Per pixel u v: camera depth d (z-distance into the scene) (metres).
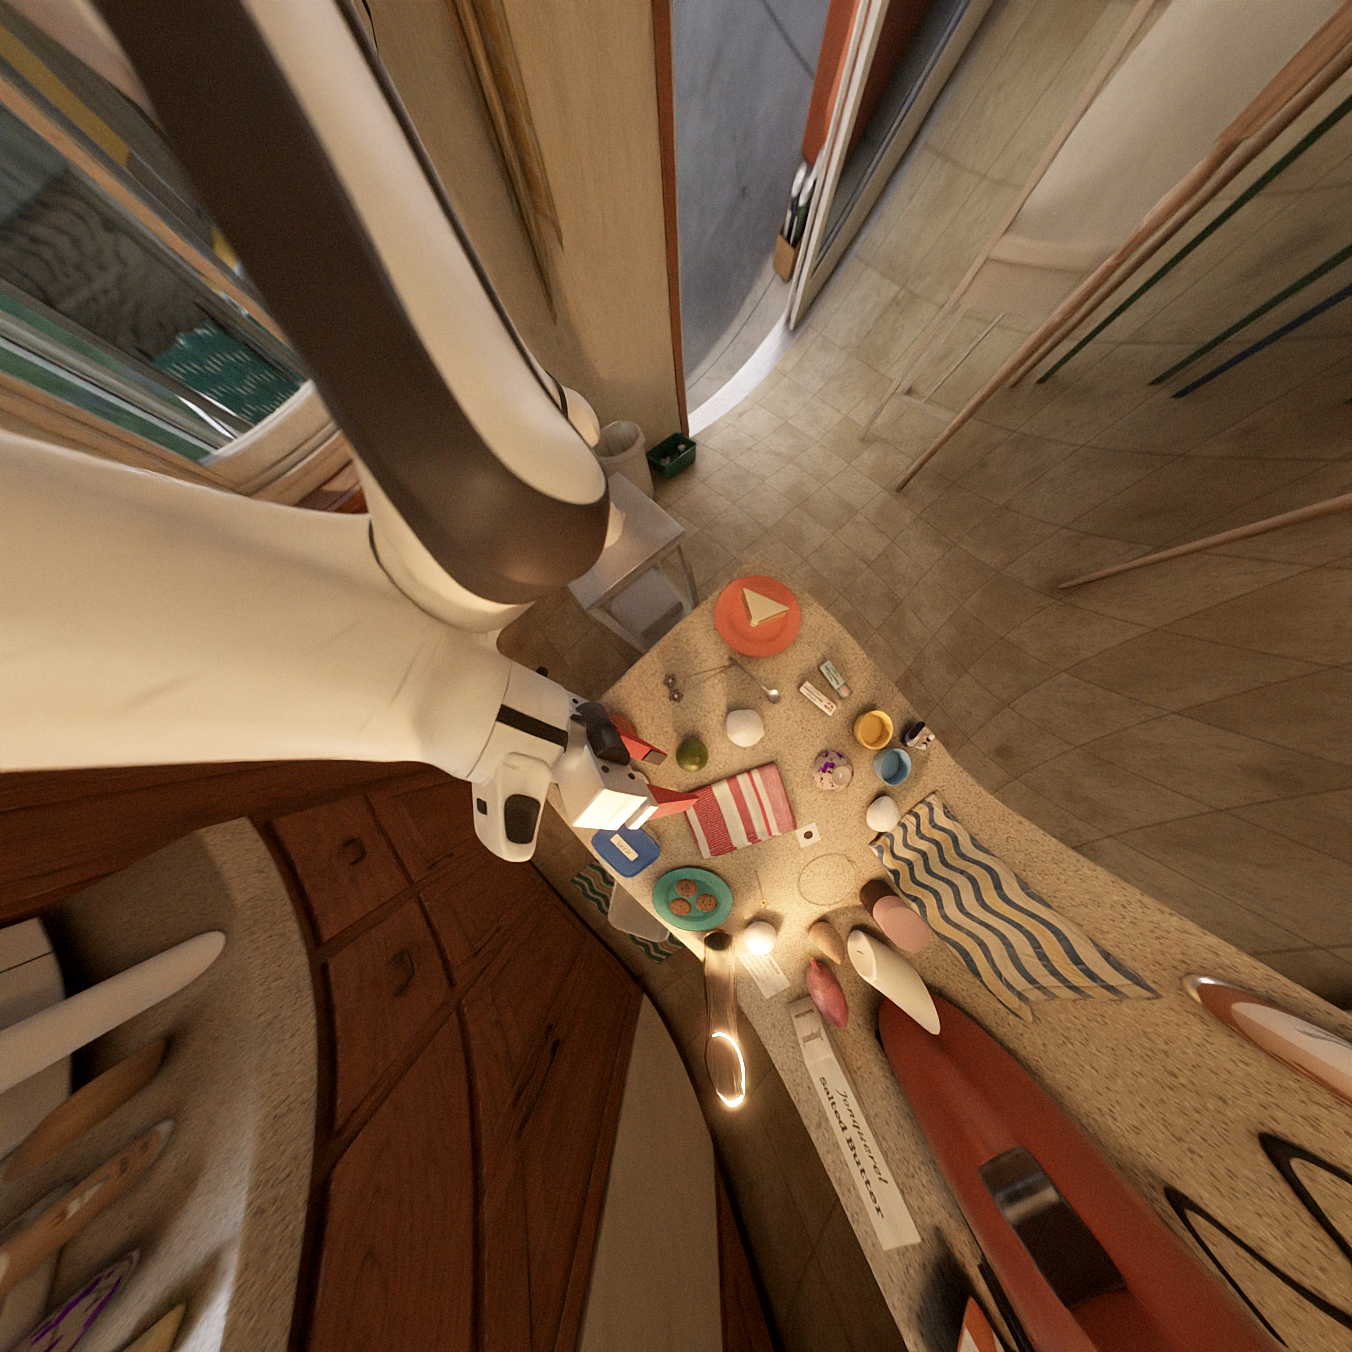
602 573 0.770
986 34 1.605
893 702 0.555
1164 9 1.498
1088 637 1.251
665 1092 1.157
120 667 0.071
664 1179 1.065
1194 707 1.198
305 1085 0.717
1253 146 1.156
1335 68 1.114
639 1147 1.038
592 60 0.846
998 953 0.481
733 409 1.677
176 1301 0.674
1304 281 1.224
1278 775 1.168
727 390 1.695
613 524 0.732
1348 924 1.136
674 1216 1.059
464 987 0.900
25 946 0.793
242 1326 0.660
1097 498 1.310
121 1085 0.714
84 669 0.070
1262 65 1.005
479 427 0.068
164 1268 0.684
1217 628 1.218
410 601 0.119
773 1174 1.279
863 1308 1.231
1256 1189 0.458
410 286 0.068
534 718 0.151
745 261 1.753
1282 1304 0.456
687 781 0.610
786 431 1.599
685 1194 1.099
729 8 1.854
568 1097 0.947
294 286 0.060
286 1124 0.701
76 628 0.070
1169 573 1.250
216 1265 0.670
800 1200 1.263
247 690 0.077
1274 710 1.183
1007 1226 0.386
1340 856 1.146
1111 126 1.043
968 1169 0.404
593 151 0.875
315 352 0.061
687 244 1.837
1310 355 1.296
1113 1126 0.468
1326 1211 0.454
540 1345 0.833
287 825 0.889
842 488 1.508
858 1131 0.449
